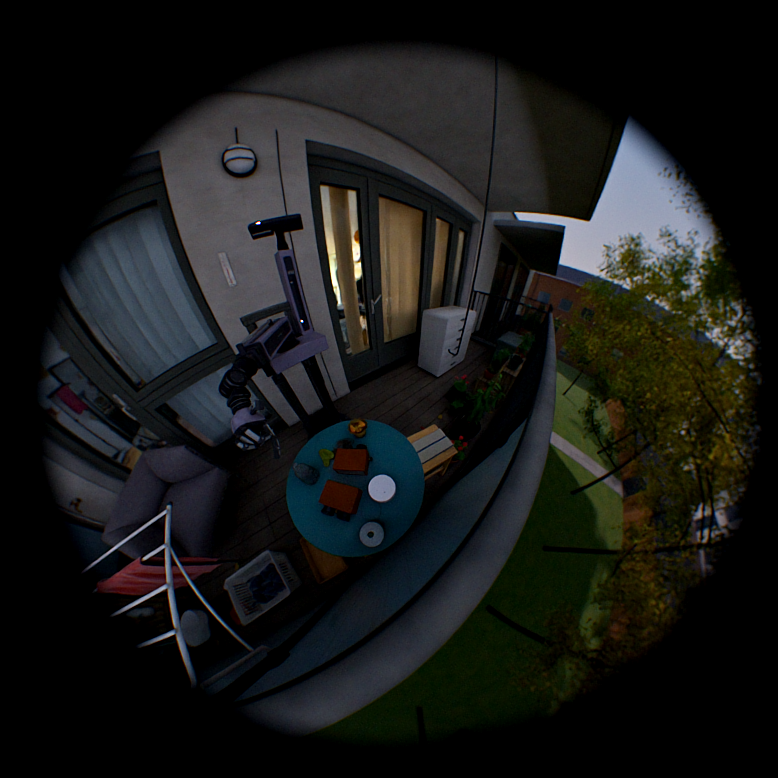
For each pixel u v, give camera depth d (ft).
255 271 2.080
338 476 1.723
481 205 4.443
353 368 6.343
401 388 6.403
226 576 1.376
